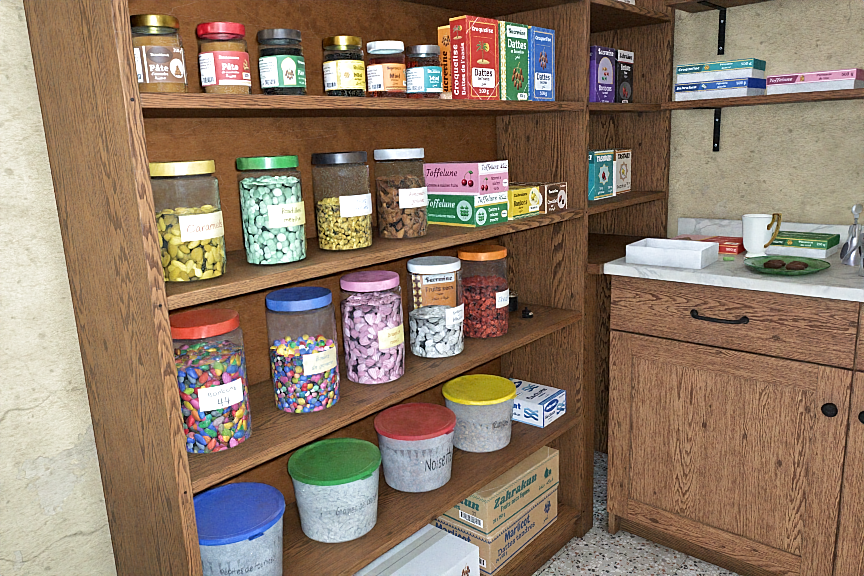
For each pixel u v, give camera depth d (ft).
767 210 6.914
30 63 3.548
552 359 6.687
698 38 7.042
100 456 4.009
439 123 5.968
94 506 4.076
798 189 6.686
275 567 4.163
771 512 5.746
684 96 6.646
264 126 4.621
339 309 5.331
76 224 3.571
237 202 4.530
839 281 5.155
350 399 4.431
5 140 3.502
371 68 4.383
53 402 3.830
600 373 8.484
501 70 5.234
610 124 7.758
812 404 5.361
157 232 3.128
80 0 3.038
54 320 3.783
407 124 5.667
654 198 7.278
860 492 5.226
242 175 4.535
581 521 6.834
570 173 6.155
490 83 5.137
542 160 6.327
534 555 6.190
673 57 7.249
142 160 3.035
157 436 3.394
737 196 7.084
